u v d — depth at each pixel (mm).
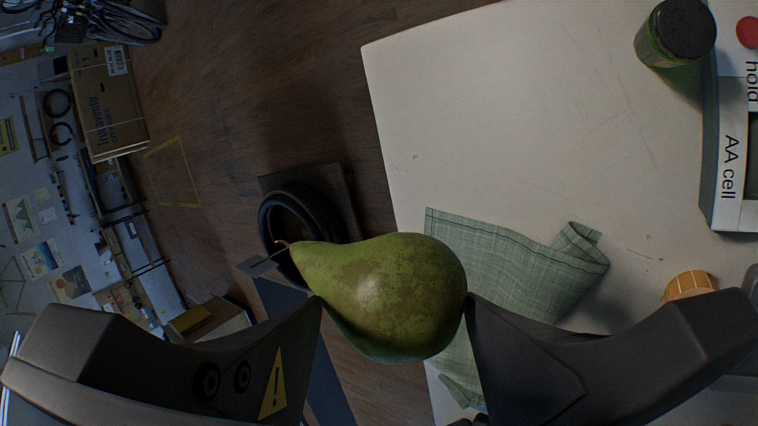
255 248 2674
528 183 260
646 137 190
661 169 190
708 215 153
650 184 199
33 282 3564
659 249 208
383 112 322
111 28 1928
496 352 101
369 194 1621
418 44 271
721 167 134
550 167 244
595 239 238
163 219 4464
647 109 183
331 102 1544
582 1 181
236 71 1932
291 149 1869
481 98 257
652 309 224
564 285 254
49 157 3761
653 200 201
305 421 3933
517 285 285
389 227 1623
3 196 3162
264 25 1623
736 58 107
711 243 179
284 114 1792
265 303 3011
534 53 218
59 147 3884
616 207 221
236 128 2168
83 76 2817
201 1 1913
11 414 2086
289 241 2078
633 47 173
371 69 311
